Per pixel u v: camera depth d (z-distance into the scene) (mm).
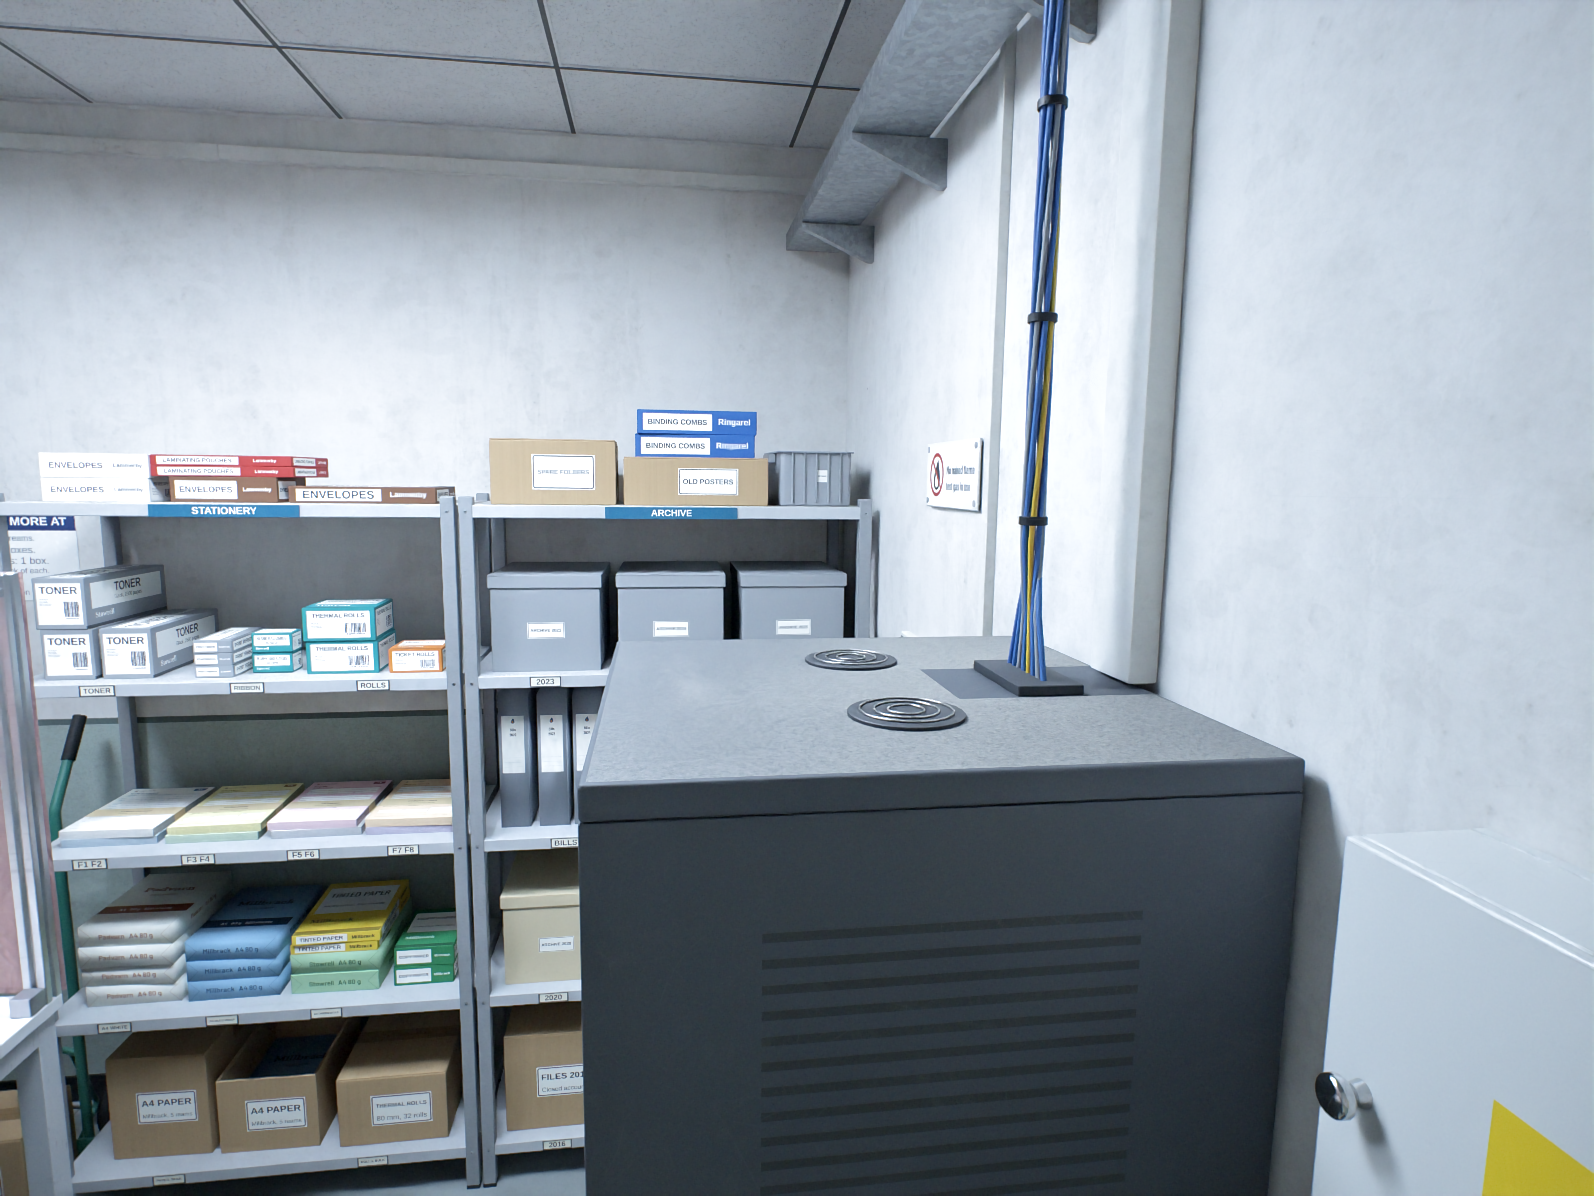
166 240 2344
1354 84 707
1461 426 615
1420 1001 526
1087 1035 750
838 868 699
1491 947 481
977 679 1030
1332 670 735
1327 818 742
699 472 2215
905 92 1503
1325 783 744
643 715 858
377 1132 2306
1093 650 1070
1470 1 606
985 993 731
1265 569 816
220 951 2219
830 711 881
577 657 2227
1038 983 737
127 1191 2299
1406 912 536
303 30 1890
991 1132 749
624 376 2551
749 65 2026
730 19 1825
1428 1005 521
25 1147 1682
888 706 874
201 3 1785
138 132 2302
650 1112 703
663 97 2203
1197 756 748
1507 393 581
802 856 693
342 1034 2463
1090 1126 762
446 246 2440
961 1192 752
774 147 2510
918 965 719
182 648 2227
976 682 1015
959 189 1640
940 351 1758
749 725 828
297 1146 2294
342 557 2509
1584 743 535
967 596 1614
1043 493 983
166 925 2191
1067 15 920
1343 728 724
